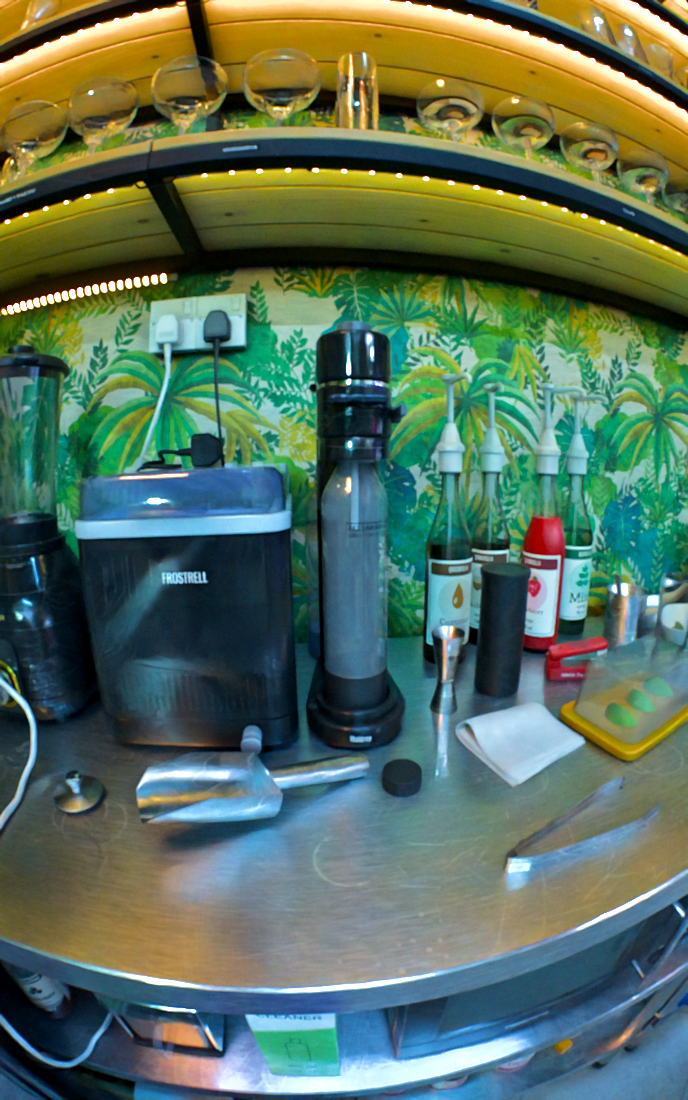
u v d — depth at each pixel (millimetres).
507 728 479
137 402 712
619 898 238
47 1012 277
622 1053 440
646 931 323
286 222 582
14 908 206
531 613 701
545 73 500
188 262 650
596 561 862
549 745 448
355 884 295
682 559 897
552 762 427
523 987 315
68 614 488
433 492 797
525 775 406
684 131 510
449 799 391
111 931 220
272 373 734
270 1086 276
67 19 284
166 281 683
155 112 583
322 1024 267
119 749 448
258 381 733
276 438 751
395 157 397
